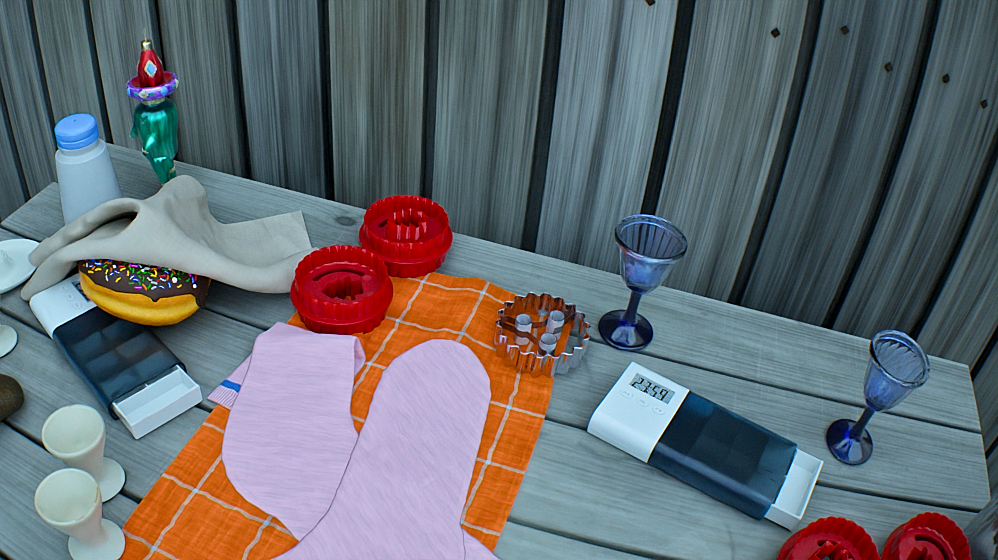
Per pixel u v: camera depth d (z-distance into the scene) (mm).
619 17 578
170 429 465
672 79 600
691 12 561
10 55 941
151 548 385
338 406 478
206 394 492
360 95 735
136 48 830
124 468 436
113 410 471
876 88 494
